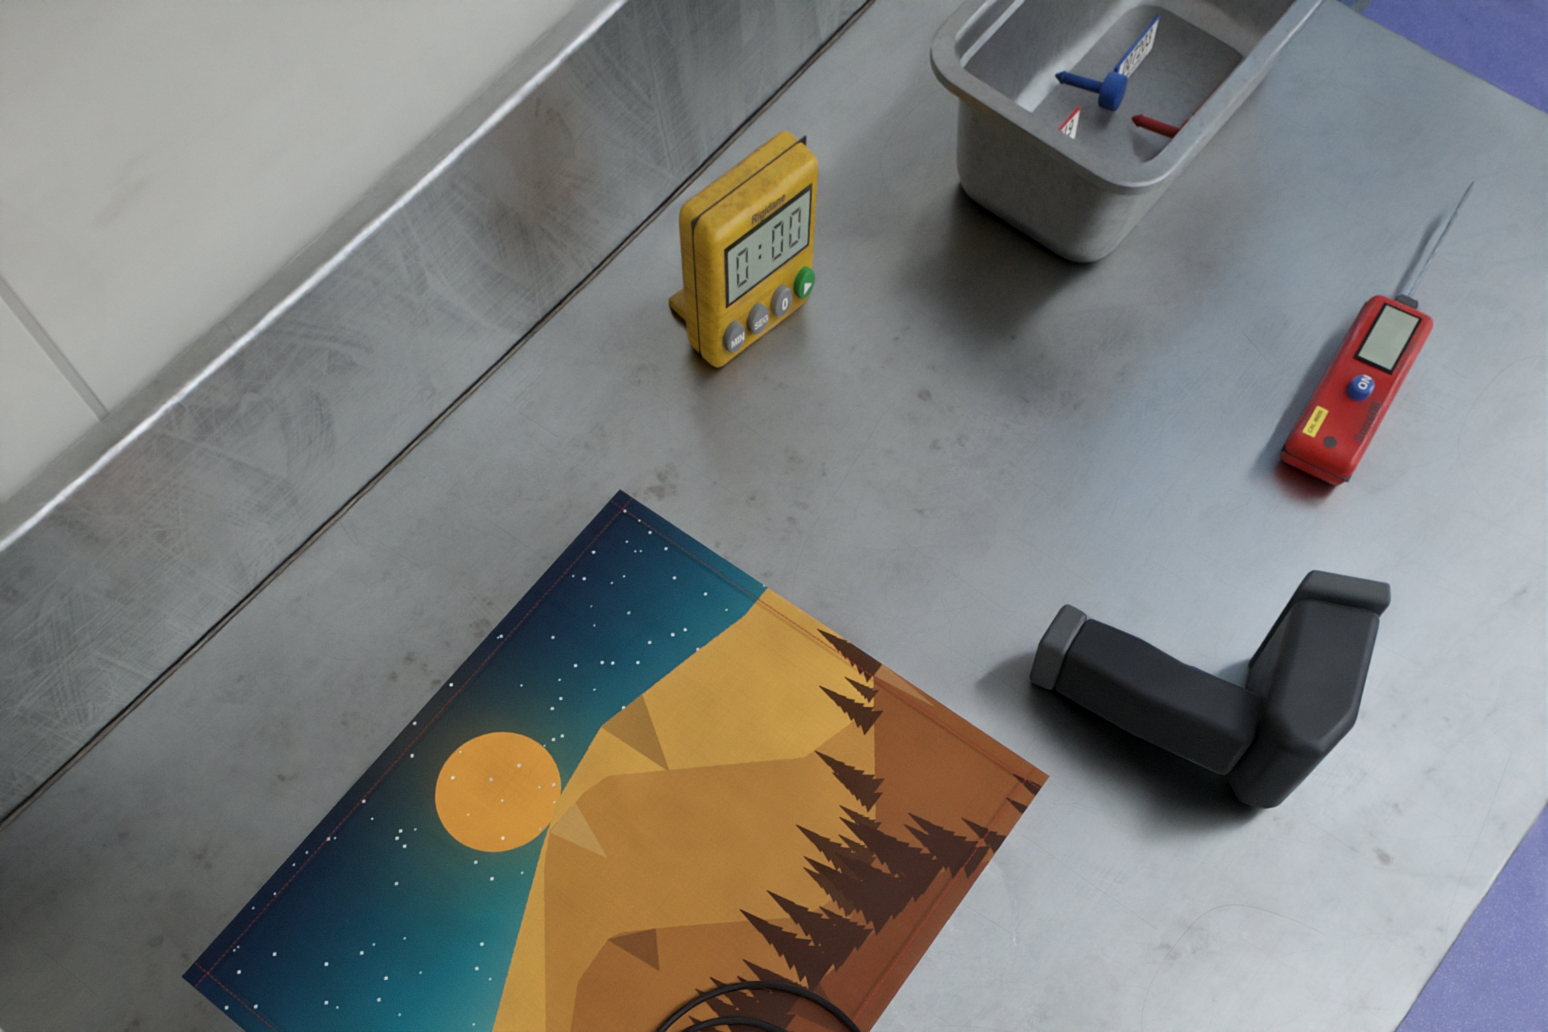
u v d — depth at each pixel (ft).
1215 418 1.754
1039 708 1.609
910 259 1.847
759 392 1.772
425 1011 1.474
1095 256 1.809
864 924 1.507
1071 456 1.735
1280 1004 1.482
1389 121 1.920
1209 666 1.629
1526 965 4.582
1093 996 1.486
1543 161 1.892
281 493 1.588
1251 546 1.687
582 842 1.542
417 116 1.502
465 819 1.553
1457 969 4.578
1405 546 1.685
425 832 1.547
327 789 1.575
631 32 1.598
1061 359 1.788
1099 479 1.723
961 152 1.807
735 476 1.726
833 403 1.765
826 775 1.571
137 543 1.448
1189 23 1.984
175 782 1.579
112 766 1.586
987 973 1.495
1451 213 1.864
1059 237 1.795
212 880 1.536
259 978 1.487
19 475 1.364
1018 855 1.544
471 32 1.494
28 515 1.316
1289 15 1.694
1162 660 1.477
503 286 1.690
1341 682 1.384
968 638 1.643
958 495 1.715
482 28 1.504
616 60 1.606
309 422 1.550
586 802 1.560
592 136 1.654
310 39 1.331
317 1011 1.474
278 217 1.428
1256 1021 1.476
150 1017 1.480
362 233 1.440
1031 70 1.903
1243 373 1.778
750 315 1.718
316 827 1.550
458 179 1.506
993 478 1.724
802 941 1.501
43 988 1.492
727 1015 1.472
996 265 1.843
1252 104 1.935
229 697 1.617
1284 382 1.773
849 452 1.738
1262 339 1.797
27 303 1.255
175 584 1.537
